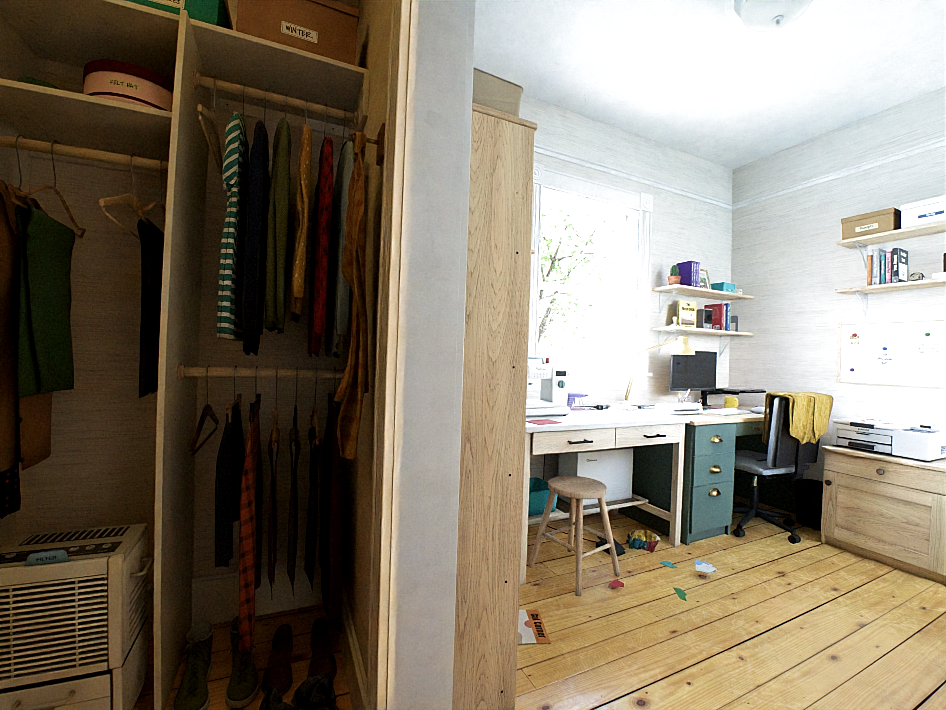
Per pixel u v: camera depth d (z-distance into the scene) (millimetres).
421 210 902
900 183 2445
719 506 2439
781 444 2334
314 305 1238
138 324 1447
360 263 1043
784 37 2004
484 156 1155
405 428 891
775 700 1245
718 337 3385
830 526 2346
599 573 2022
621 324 3037
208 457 1542
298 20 1336
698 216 3275
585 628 1596
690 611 1717
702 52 2146
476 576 1153
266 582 1611
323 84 1448
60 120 1167
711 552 2269
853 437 2304
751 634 1568
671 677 1345
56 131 1230
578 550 1860
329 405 1563
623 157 2934
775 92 2431
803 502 2663
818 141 2864
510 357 1194
